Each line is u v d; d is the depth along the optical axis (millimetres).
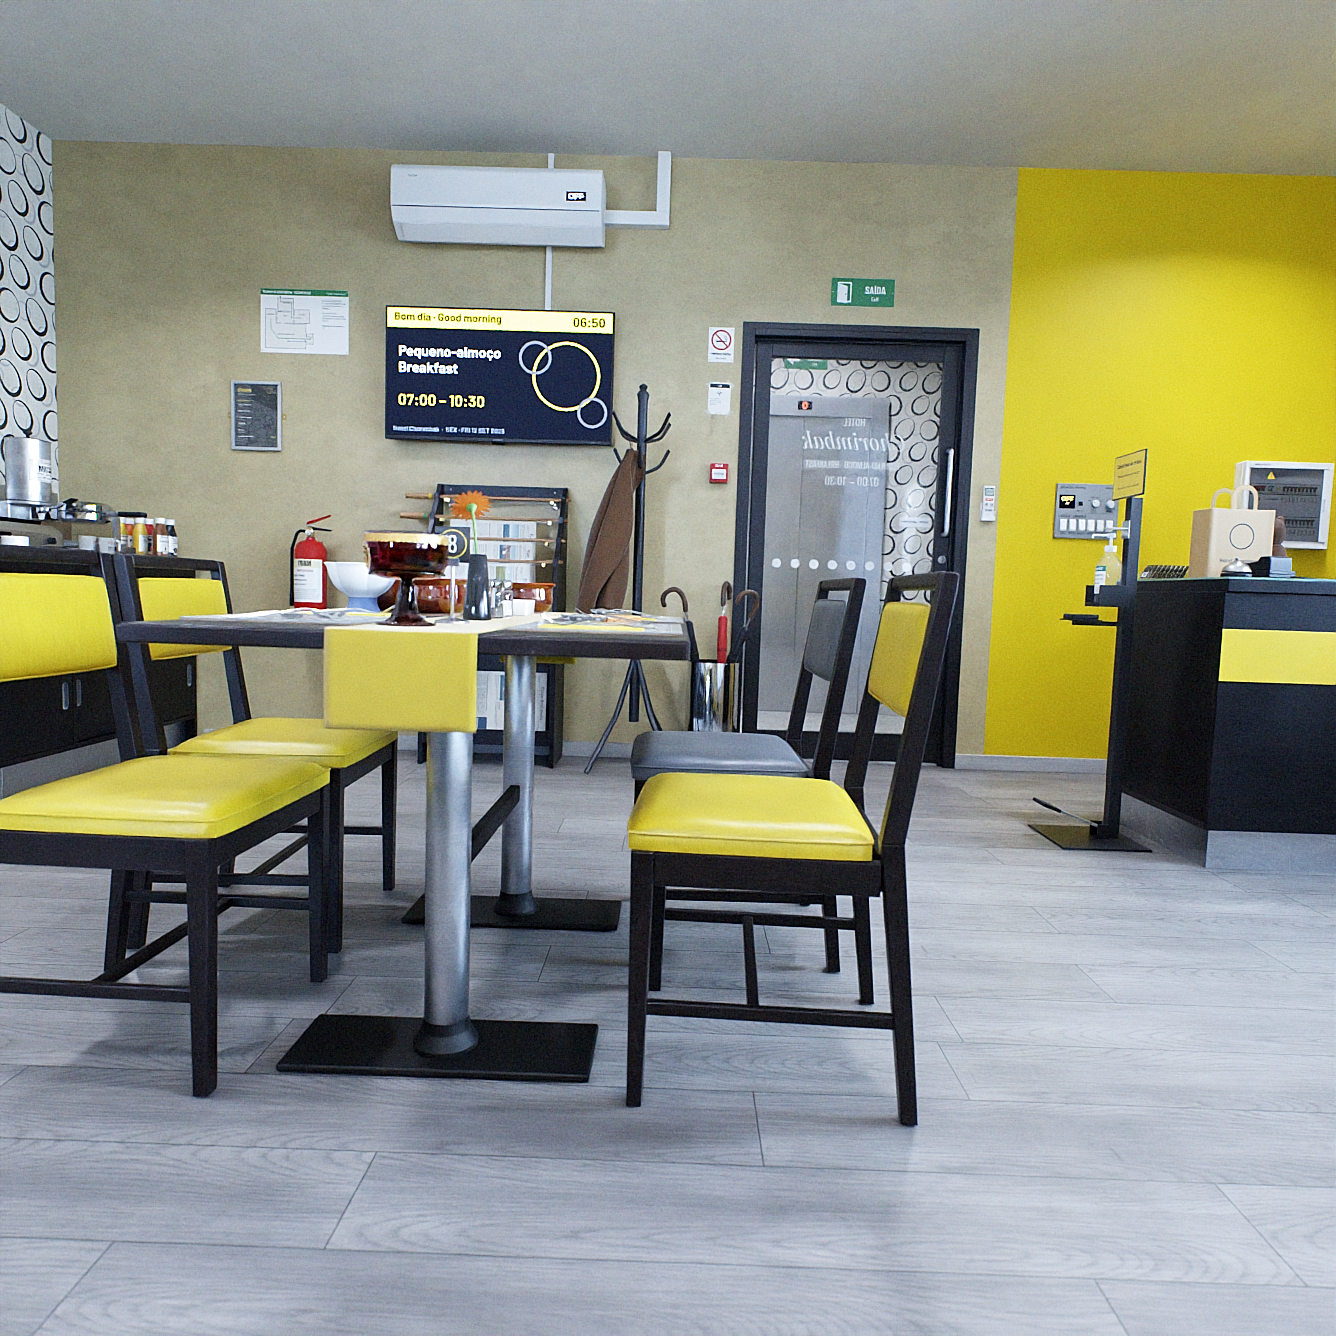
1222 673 2724
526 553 4073
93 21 3272
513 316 4139
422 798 3395
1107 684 4322
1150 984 1928
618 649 1226
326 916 1808
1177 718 2945
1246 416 4217
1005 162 4099
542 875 2529
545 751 4361
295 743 1945
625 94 3640
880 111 3705
